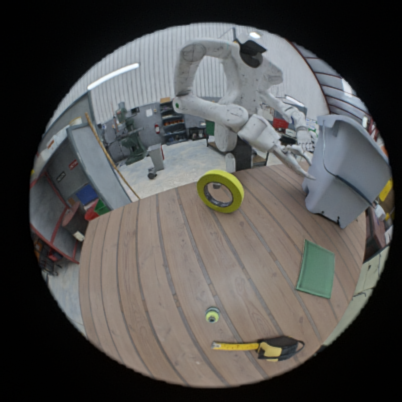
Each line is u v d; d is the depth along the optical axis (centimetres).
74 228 49.8
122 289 15.0
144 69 112.0
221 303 15.4
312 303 10.5
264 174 45.9
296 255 20.4
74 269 49.3
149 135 319.4
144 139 320.4
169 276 19.3
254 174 45.7
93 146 43.2
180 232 27.2
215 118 30.3
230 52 10.3
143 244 24.4
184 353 6.5
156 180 178.9
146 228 27.9
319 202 24.7
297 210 30.4
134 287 16.2
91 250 20.2
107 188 65.4
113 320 7.9
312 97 318.5
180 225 28.7
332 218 23.7
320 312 7.5
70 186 50.4
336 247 18.1
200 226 28.4
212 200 30.7
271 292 15.7
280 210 30.9
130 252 22.4
